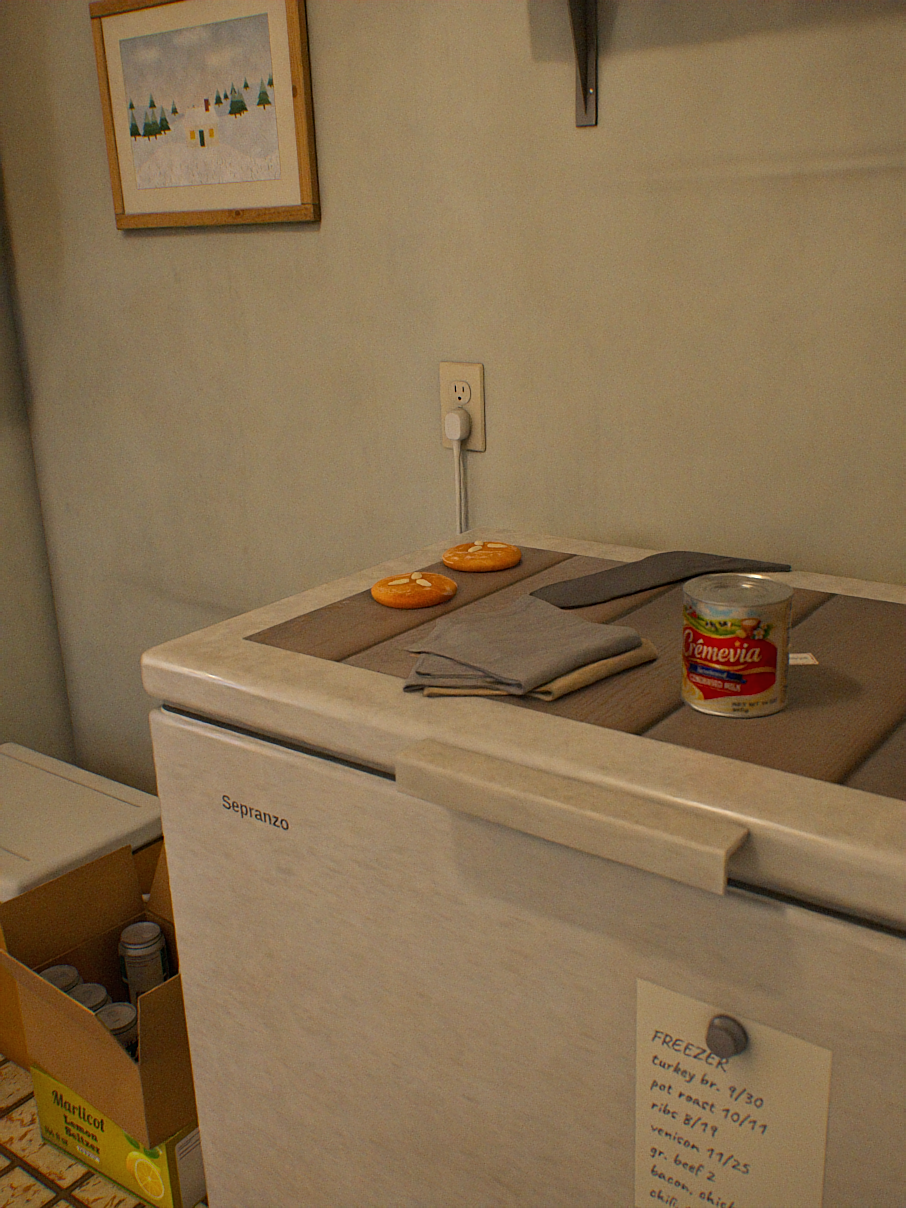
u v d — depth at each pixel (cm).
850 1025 75.6
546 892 88.2
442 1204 105.2
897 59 116.2
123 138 181.8
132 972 172.3
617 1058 88.3
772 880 76.0
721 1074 82.8
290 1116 115.8
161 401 194.7
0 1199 160.0
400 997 101.3
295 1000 110.4
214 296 181.1
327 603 121.8
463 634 105.2
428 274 156.3
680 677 98.5
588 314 143.7
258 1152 121.0
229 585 196.6
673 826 76.5
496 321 151.8
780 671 90.1
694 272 134.3
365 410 168.9
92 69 184.1
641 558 133.3
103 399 203.6
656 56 130.4
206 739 108.1
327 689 99.2
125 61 177.1
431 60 147.6
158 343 191.5
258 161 166.9
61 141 192.7
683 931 81.6
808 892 74.7
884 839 72.3
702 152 130.2
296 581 186.7
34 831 183.7
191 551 200.1
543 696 95.0
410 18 147.8
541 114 140.5
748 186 128.1
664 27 129.1
